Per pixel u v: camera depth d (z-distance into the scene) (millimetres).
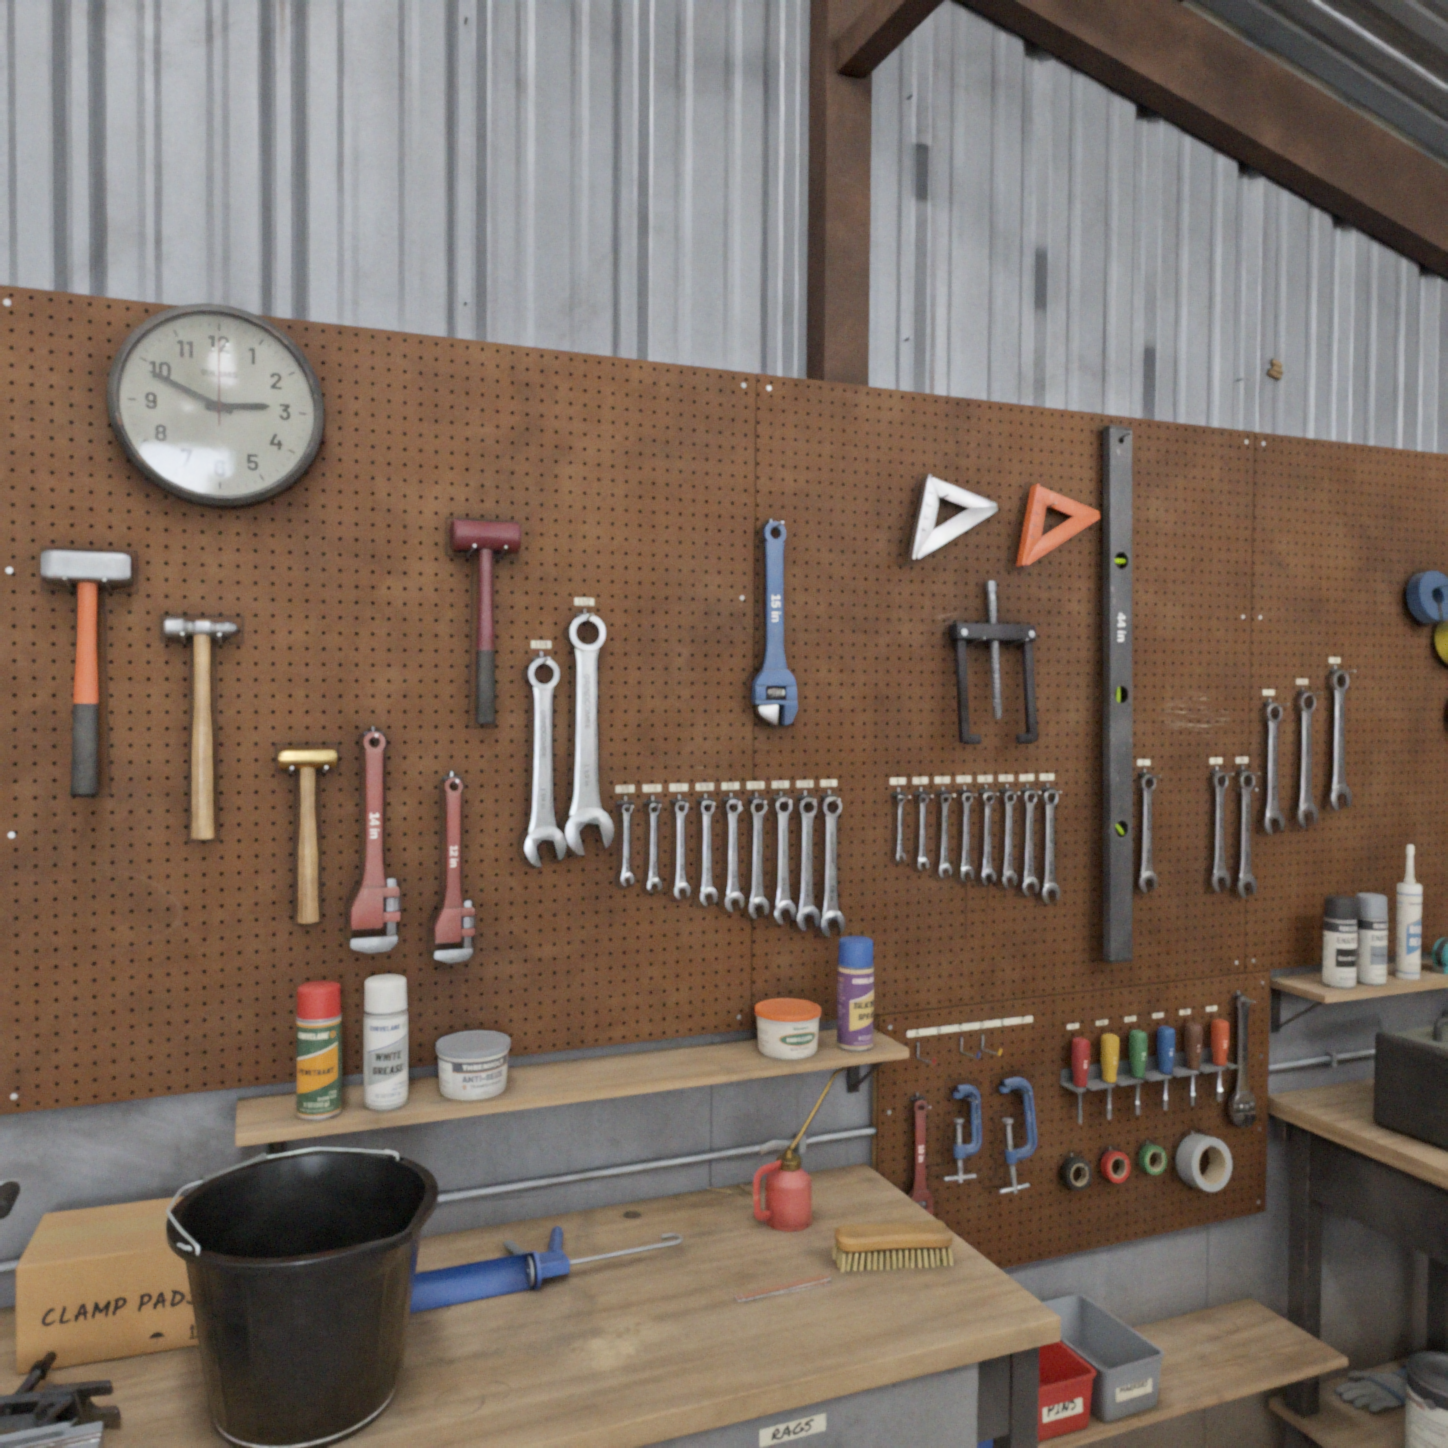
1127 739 2412
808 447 2171
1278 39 2670
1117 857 2403
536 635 1987
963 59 2420
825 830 2206
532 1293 1786
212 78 1892
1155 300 2632
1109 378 2587
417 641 1913
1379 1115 2479
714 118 2216
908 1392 1647
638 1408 1504
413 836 1919
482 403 1942
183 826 1789
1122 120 2577
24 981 1714
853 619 2216
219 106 1897
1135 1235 2516
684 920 2103
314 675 1854
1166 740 2511
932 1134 2314
